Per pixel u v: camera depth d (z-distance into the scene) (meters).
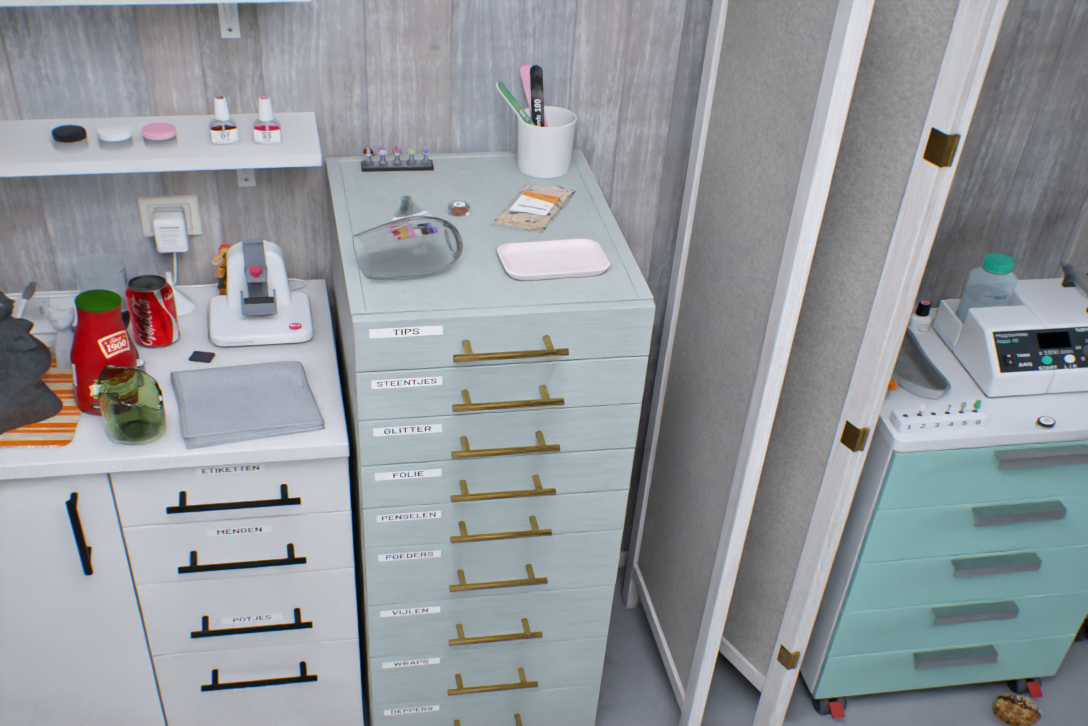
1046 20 2.171
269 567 2.115
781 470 2.233
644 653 2.741
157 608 2.140
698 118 2.059
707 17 2.072
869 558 2.307
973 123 2.288
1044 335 2.238
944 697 2.683
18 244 2.157
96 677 2.234
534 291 1.833
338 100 2.071
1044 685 2.720
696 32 2.087
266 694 2.338
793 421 2.158
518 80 2.096
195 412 1.958
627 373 1.896
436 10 1.995
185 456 1.899
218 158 1.942
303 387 2.020
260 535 2.062
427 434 1.916
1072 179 2.405
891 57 1.713
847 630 2.444
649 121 2.184
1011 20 2.161
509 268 1.866
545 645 2.302
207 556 2.075
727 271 2.019
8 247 2.158
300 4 1.956
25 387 1.865
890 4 1.684
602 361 1.872
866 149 1.808
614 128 2.183
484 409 1.841
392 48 2.026
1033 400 2.255
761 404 1.901
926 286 2.527
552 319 1.806
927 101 1.688
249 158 1.949
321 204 2.195
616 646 2.752
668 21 2.067
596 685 2.407
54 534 1.991
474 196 2.039
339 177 2.068
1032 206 2.434
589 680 2.393
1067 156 2.368
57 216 2.133
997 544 2.337
